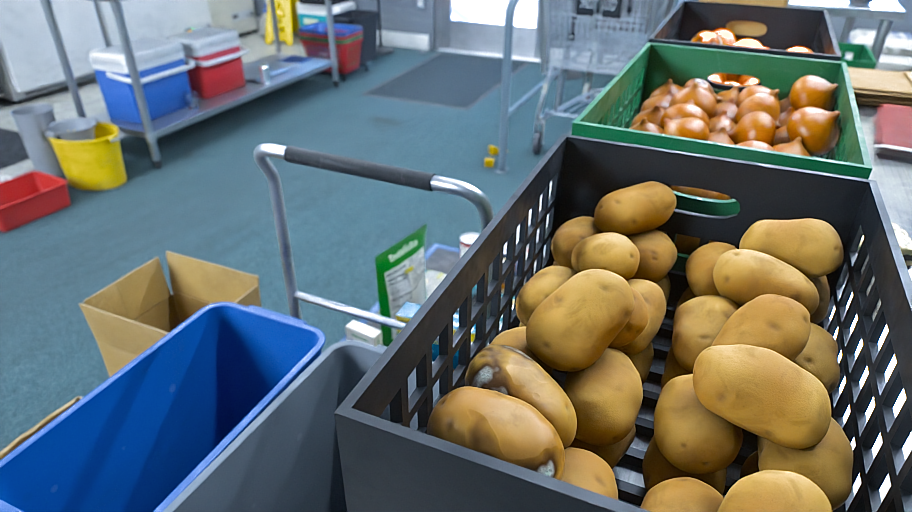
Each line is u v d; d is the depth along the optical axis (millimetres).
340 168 1092
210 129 3860
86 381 1927
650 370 650
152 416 1070
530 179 633
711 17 1571
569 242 687
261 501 947
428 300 451
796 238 597
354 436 359
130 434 1032
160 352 1060
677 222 735
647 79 1192
